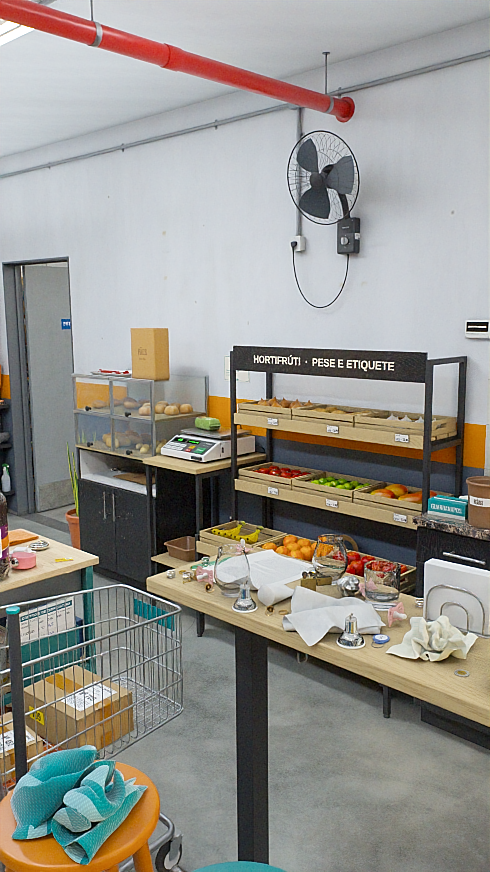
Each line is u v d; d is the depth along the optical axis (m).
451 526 2.890
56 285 6.470
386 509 3.462
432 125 3.393
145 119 4.715
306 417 3.733
